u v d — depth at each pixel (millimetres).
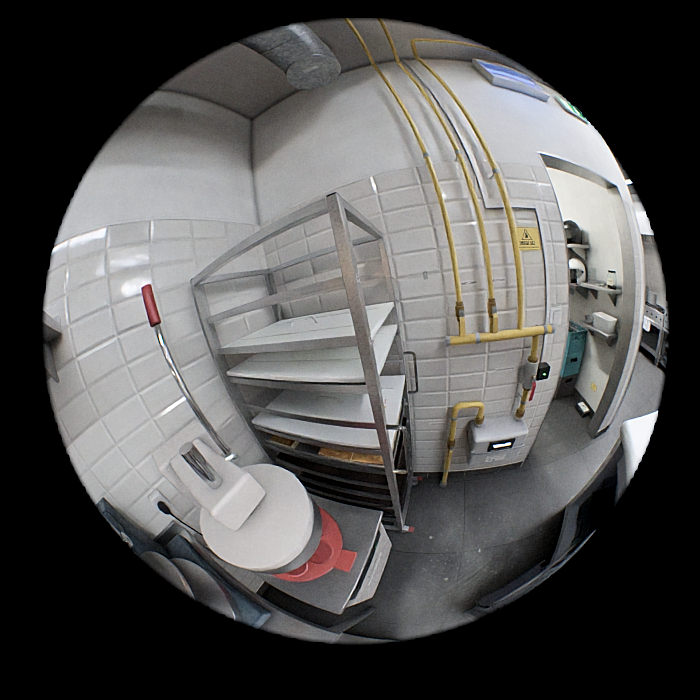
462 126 424
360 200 722
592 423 598
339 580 203
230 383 640
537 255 535
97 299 178
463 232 635
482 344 752
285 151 714
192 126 295
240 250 393
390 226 726
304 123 618
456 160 514
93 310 164
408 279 779
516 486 725
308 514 285
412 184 630
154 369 393
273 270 900
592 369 822
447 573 340
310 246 868
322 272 894
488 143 420
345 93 479
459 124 424
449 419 929
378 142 589
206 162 493
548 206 423
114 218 172
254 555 157
